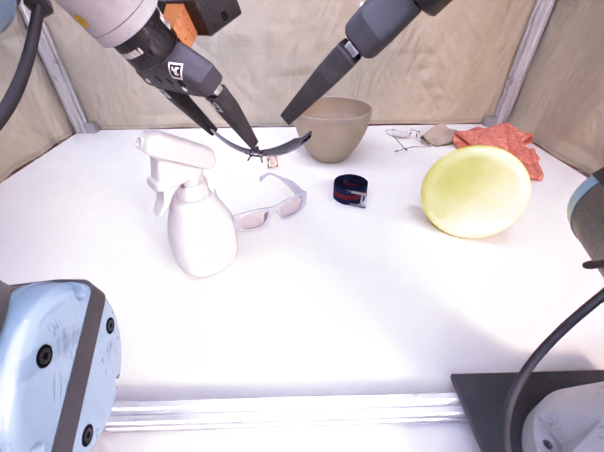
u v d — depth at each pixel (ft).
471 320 1.264
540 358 0.677
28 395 0.390
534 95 2.688
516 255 1.572
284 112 0.911
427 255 1.577
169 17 0.943
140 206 1.961
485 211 1.560
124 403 0.955
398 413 0.926
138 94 2.897
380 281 1.438
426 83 2.913
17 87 0.487
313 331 1.228
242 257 1.575
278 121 3.084
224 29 2.632
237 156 2.551
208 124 1.317
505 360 1.126
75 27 2.576
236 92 2.941
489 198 1.534
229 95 0.987
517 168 1.439
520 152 2.363
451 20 2.606
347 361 1.128
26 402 0.385
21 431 0.377
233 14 0.982
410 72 2.863
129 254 1.600
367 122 2.222
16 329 0.403
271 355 1.148
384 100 3.010
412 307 1.318
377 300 1.349
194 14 0.921
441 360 1.128
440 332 1.220
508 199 1.495
